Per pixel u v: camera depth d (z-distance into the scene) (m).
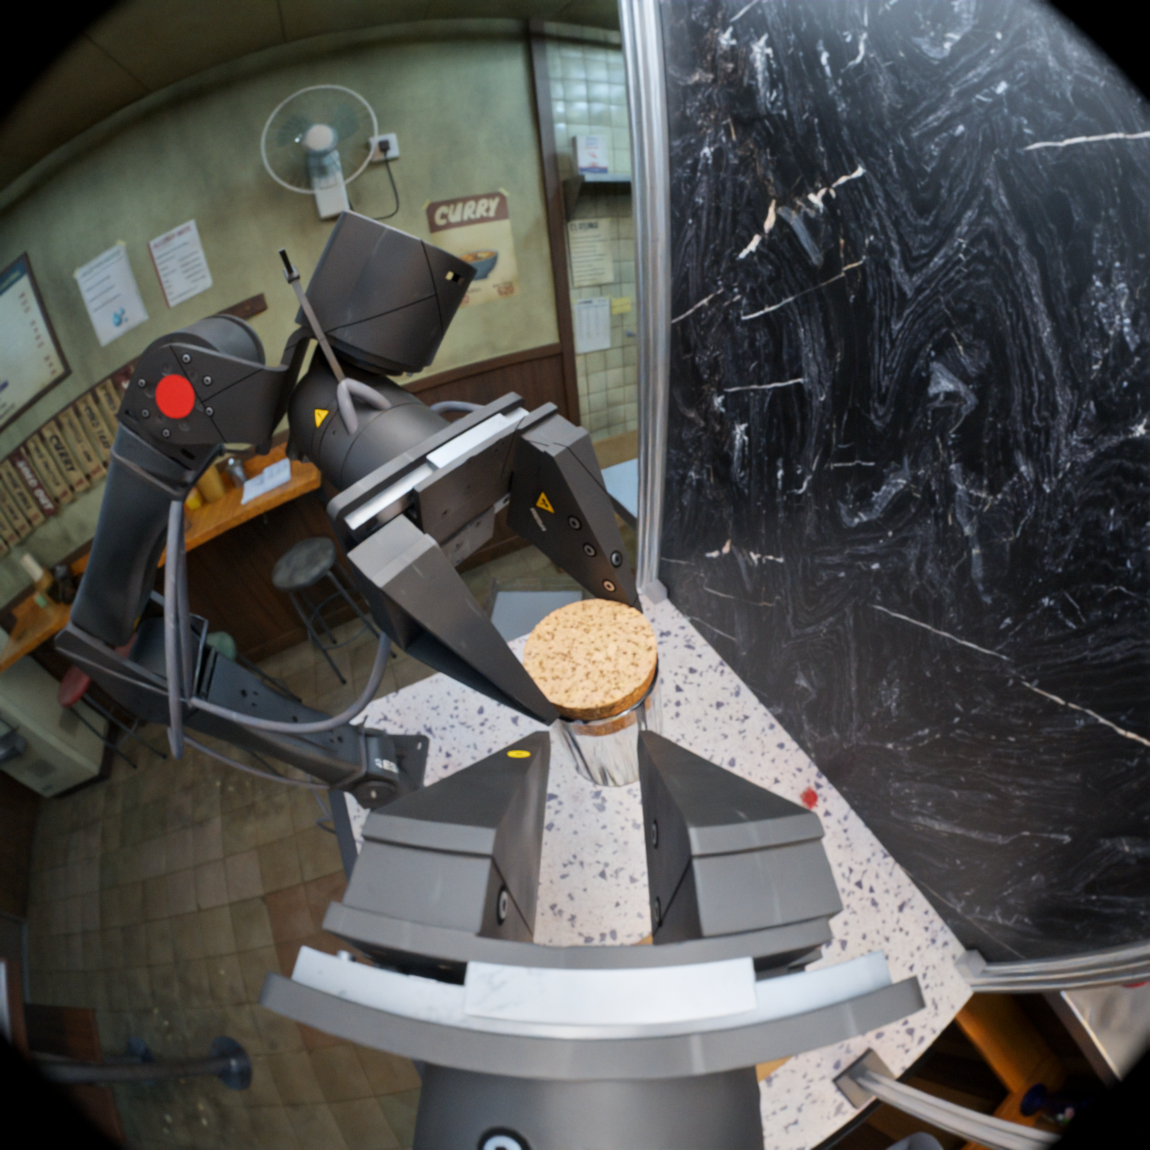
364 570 0.127
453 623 0.141
